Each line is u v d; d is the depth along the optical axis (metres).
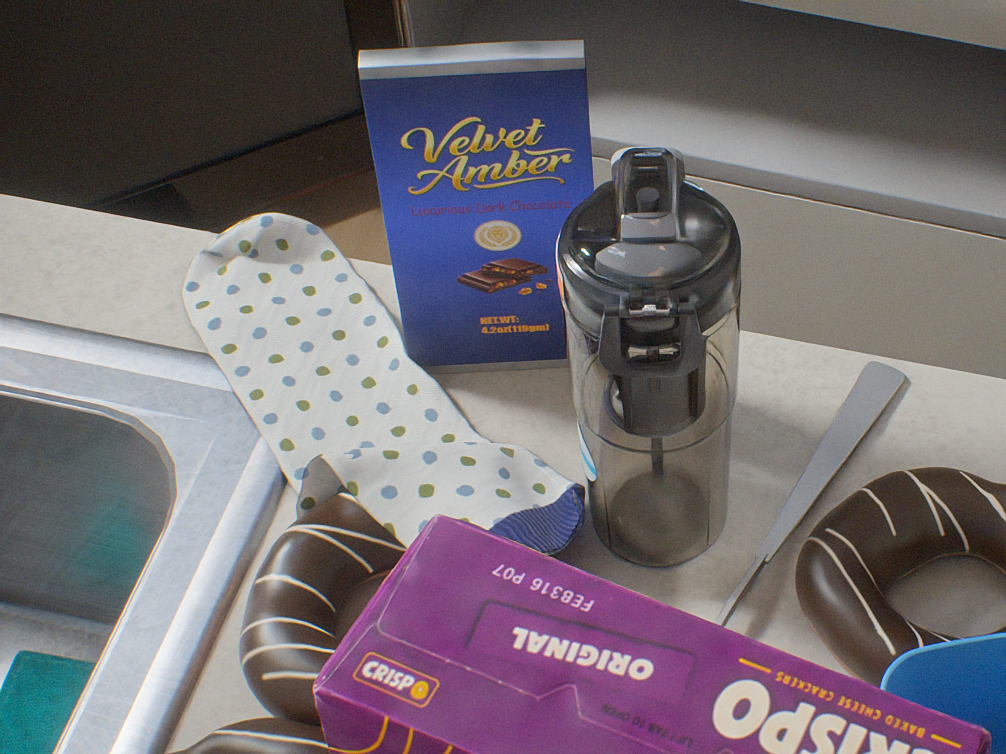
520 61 0.731
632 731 0.512
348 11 1.912
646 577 0.796
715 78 1.345
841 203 1.296
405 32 1.280
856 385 0.851
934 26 1.168
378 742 0.524
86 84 1.839
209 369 0.858
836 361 0.863
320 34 1.924
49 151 1.872
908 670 0.661
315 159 2.021
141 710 0.756
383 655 0.527
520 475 0.795
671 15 1.385
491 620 0.533
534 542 0.762
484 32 1.376
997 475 0.825
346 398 0.849
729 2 1.393
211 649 0.777
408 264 0.807
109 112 1.873
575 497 0.778
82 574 0.937
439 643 0.529
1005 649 0.665
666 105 1.330
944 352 1.374
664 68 1.352
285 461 0.825
